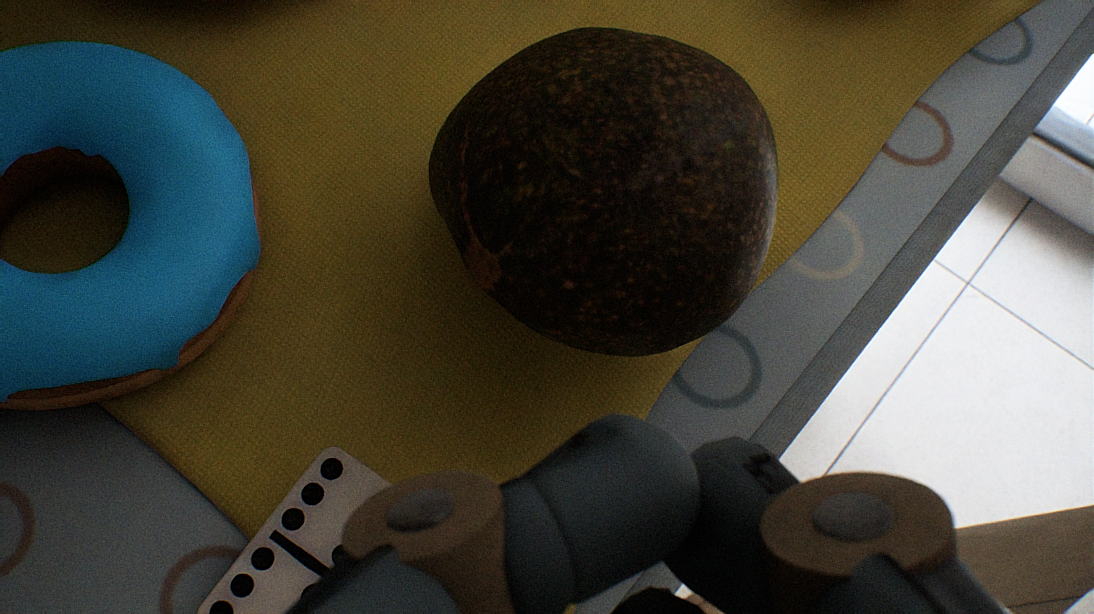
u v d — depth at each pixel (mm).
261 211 265
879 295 283
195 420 255
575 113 205
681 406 264
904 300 1266
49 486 247
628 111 202
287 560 236
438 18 314
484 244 224
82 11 308
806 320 276
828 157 299
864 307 281
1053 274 1292
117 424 254
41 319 229
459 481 87
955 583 77
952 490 1163
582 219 202
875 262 285
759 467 99
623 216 201
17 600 235
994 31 323
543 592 83
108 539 242
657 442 89
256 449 252
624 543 86
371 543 81
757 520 90
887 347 1236
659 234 201
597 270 204
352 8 314
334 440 255
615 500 85
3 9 308
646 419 262
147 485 248
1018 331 1255
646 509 86
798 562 81
